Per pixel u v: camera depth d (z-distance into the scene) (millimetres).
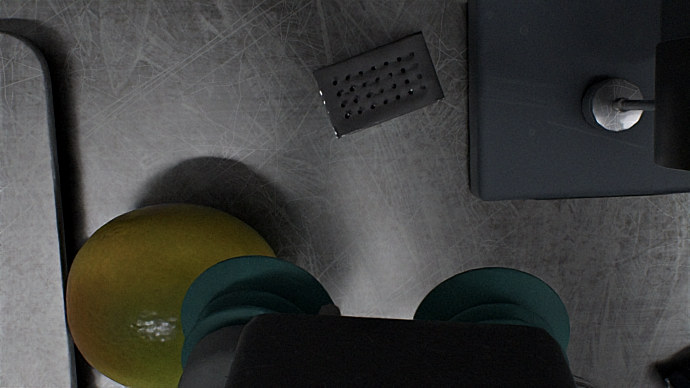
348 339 65
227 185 317
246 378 60
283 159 316
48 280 300
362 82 302
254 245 269
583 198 324
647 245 328
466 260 326
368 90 303
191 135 313
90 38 307
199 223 263
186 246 254
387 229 322
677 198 326
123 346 249
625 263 329
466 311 134
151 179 315
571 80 296
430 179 320
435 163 320
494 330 67
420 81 303
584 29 293
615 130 287
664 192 305
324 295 141
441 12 312
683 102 178
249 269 138
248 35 309
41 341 303
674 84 181
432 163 319
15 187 295
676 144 181
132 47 308
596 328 332
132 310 246
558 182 301
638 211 326
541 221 325
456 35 313
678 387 322
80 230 316
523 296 137
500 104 296
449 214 323
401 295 326
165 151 314
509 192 300
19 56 289
